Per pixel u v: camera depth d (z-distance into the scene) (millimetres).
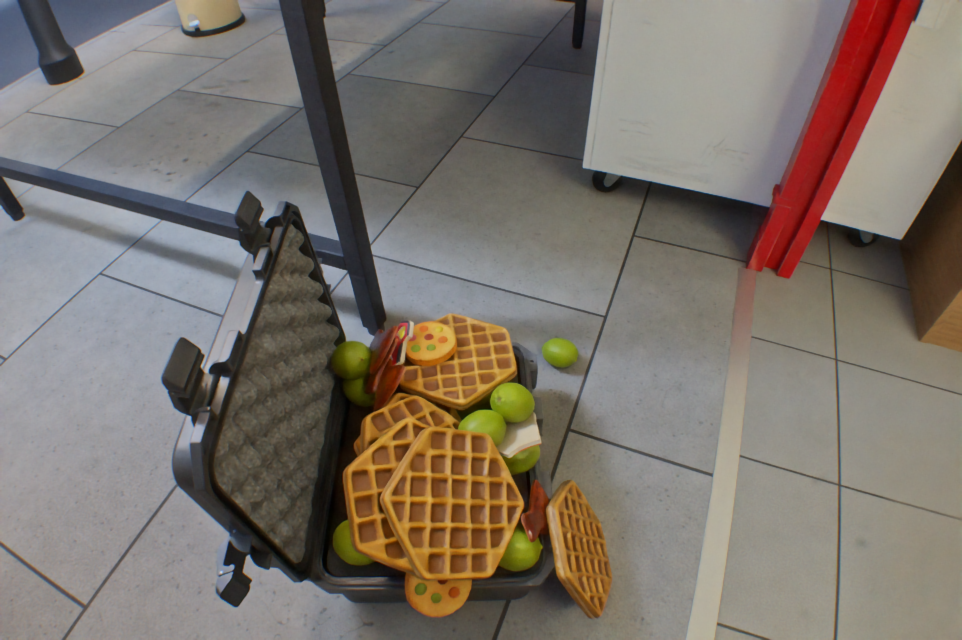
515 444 744
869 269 1271
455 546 631
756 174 1227
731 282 1242
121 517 873
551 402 1027
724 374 1066
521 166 1579
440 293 1229
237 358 531
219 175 1575
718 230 1371
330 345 891
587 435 979
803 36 988
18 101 2050
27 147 1762
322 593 799
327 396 852
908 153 1055
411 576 646
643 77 1171
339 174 843
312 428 784
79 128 1832
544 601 790
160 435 984
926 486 888
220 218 1072
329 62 738
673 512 879
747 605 775
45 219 1458
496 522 671
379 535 604
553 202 1458
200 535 857
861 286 1231
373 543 597
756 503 884
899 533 835
